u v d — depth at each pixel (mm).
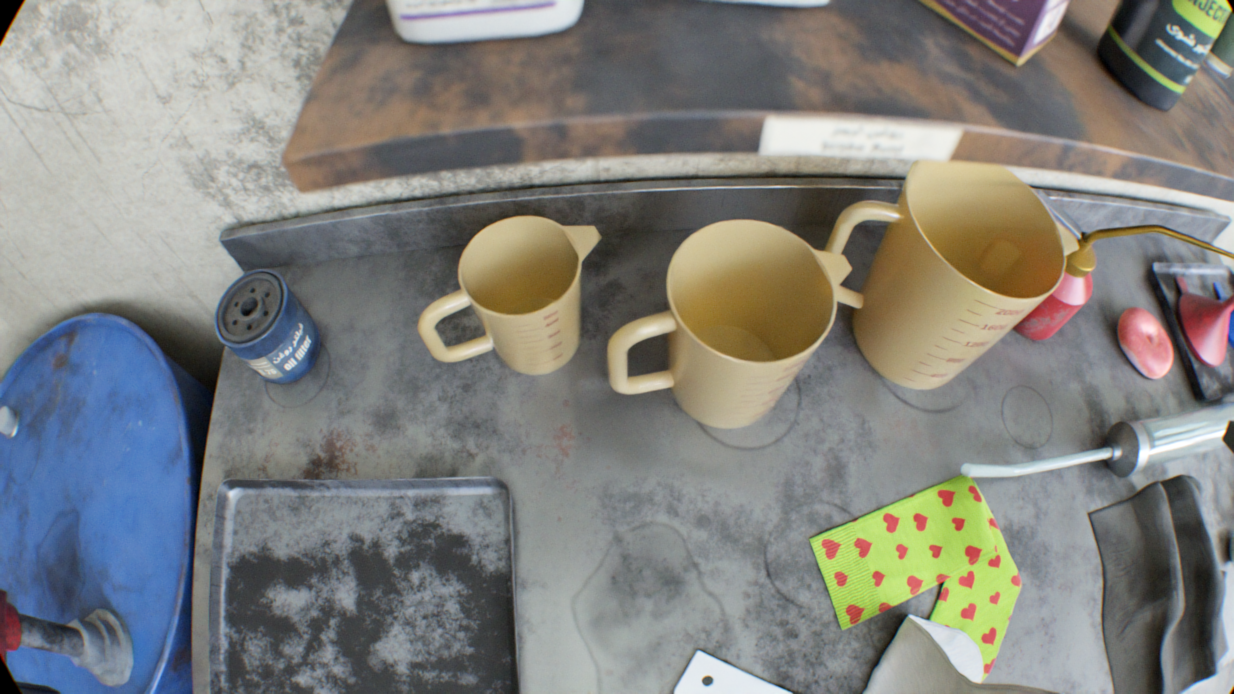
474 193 563
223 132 437
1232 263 735
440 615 418
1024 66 209
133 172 446
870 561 436
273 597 416
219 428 487
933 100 190
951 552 429
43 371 548
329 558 435
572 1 192
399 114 183
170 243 552
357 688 386
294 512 451
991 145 192
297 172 183
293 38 372
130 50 328
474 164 193
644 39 200
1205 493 440
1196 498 403
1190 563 397
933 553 436
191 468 491
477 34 196
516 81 189
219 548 422
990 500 457
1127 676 362
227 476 465
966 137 189
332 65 200
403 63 197
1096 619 396
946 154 197
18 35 256
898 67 199
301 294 555
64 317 635
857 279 561
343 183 192
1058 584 416
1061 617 401
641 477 474
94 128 382
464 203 526
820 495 466
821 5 218
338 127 182
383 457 479
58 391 535
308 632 404
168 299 644
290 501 455
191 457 498
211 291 645
